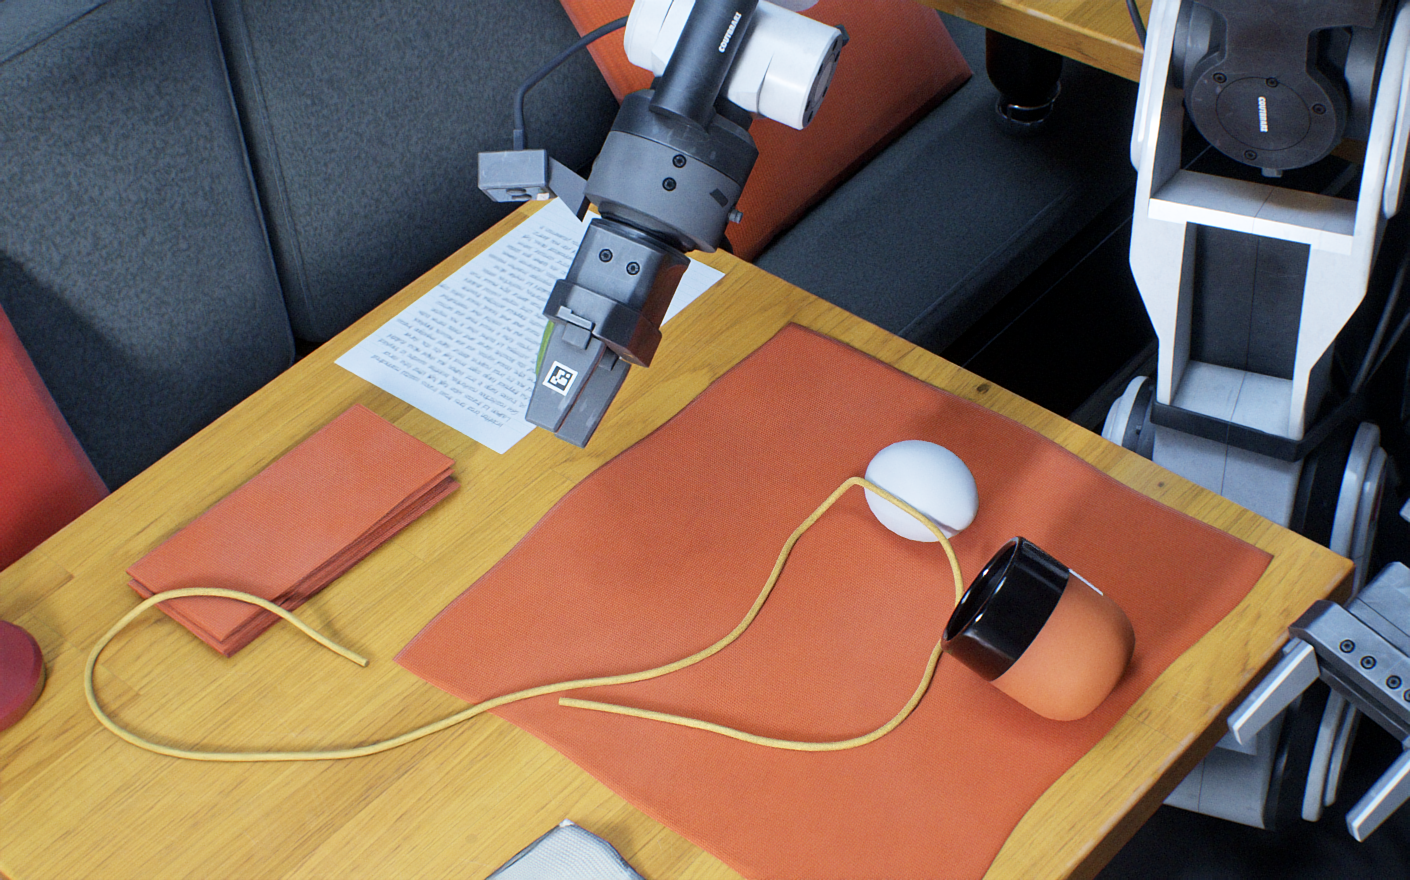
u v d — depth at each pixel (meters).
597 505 1.639
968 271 2.276
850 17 2.320
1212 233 1.650
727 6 1.427
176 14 1.907
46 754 1.509
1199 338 1.719
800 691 1.505
